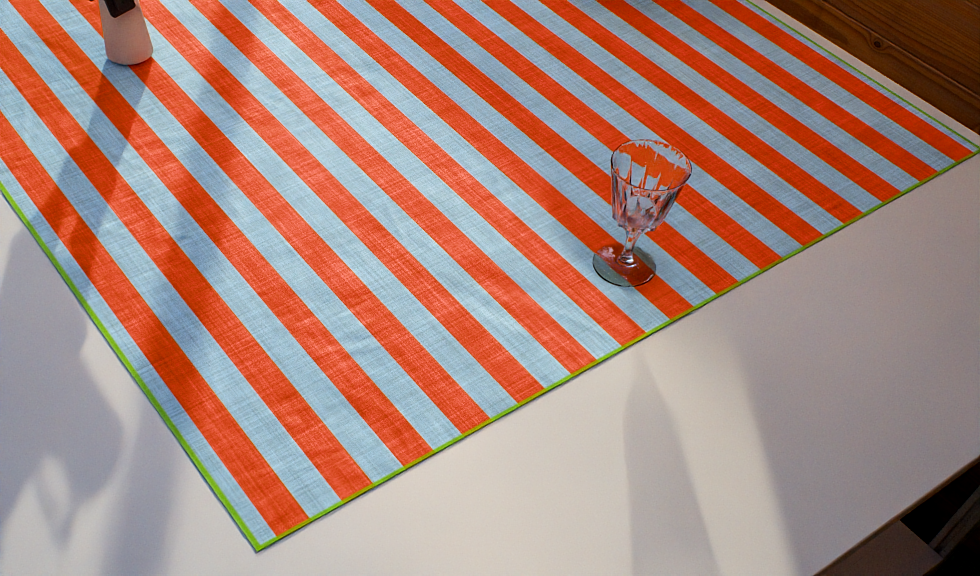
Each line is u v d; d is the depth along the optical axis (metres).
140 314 1.069
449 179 1.213
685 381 1.041
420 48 1.369
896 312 1.108
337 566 0.902
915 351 1.075
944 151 1.273
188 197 1.179
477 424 0.998
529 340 1.065
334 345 1.052
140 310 1.073
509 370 1.040
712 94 1.329
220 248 1.131
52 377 1.018
